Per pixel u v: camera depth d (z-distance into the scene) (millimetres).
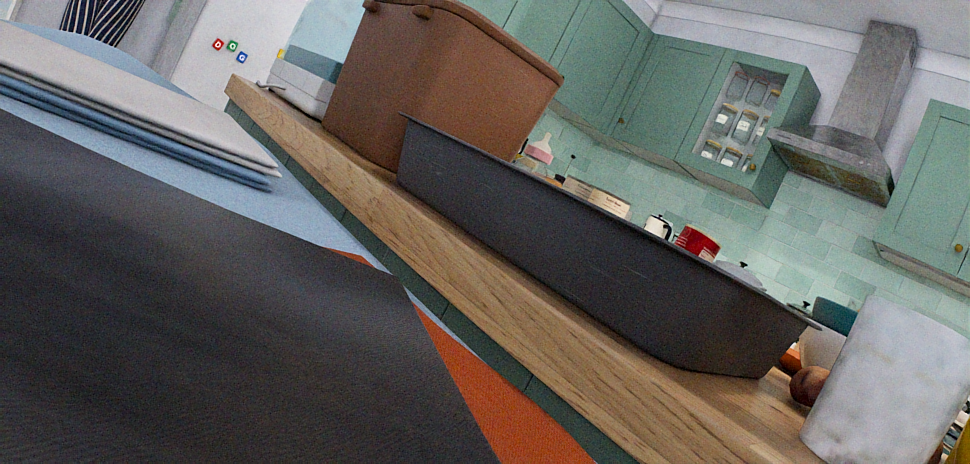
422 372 221
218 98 1694
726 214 3024
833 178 2504
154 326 149
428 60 606
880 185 2184
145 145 326
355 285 284
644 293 328
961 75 2270
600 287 353
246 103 845
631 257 338
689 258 300
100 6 1779
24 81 270
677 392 264
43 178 195
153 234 209
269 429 134
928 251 1976
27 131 233
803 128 2459
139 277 170
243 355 162
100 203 206
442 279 399
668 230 2914
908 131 2420
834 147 2242
